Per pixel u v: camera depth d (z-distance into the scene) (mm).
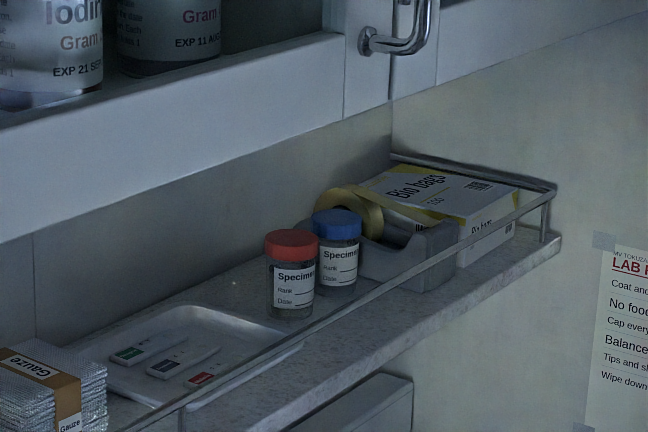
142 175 668
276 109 749
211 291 1238
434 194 1354
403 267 1249
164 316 1151
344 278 1228
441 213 1309
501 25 951
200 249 1265
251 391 1056
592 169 1387
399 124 1499
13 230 603
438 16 875
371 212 1284
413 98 1482
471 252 1318
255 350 1118
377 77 829
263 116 741
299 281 1169
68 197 628
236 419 1012
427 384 1564
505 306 1482
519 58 1401
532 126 1412
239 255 1318
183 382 1048
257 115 736
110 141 644
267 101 741
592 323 1430
